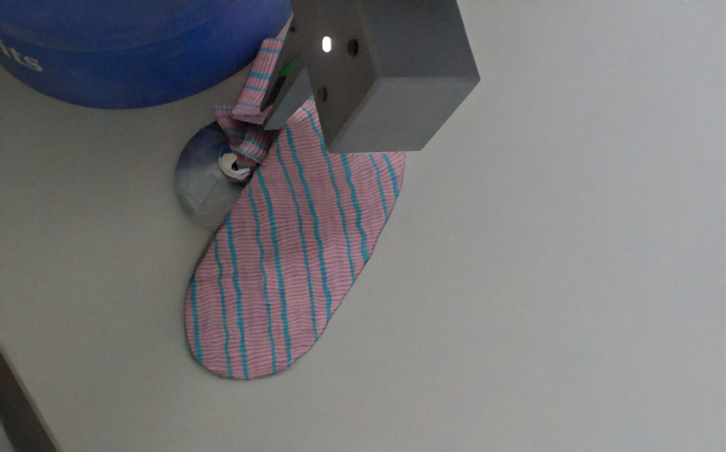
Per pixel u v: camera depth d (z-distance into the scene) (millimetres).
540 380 574
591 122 622
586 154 616
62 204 605
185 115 623
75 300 587
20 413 674
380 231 596
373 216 594
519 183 610
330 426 565
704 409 568
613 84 630
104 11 545
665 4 648
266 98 547
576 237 600
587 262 595
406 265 594
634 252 597
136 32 545
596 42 639
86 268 593
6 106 625
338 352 578
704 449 561
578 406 569
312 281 587
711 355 578
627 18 645
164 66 586
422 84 411
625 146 617
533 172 612
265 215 592
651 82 631
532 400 570
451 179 610
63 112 623
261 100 611
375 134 440
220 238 591
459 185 609
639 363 576
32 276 591
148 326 582
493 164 613
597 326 583
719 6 648
